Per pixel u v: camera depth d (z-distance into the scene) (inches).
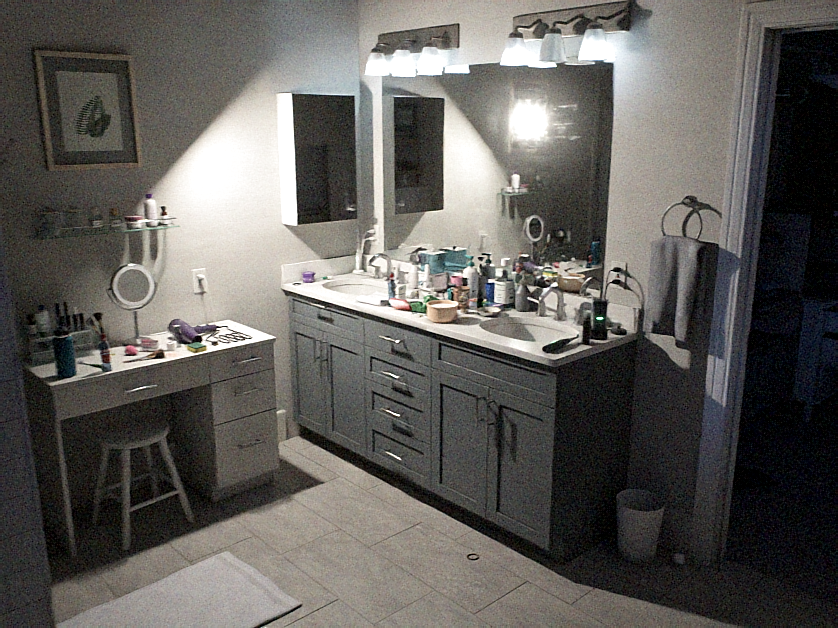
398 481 147.94
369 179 166.66
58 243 127.76
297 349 161.19
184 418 142.96
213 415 133.55
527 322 131.30
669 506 123.46
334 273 167.23
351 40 160.31
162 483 147.14
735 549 124.25
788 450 161.87
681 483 121.09
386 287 159.63
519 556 122.28
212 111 142.11
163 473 134.67
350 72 161.60
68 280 129.95
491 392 119.60
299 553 123.15
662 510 118.16
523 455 117.14
